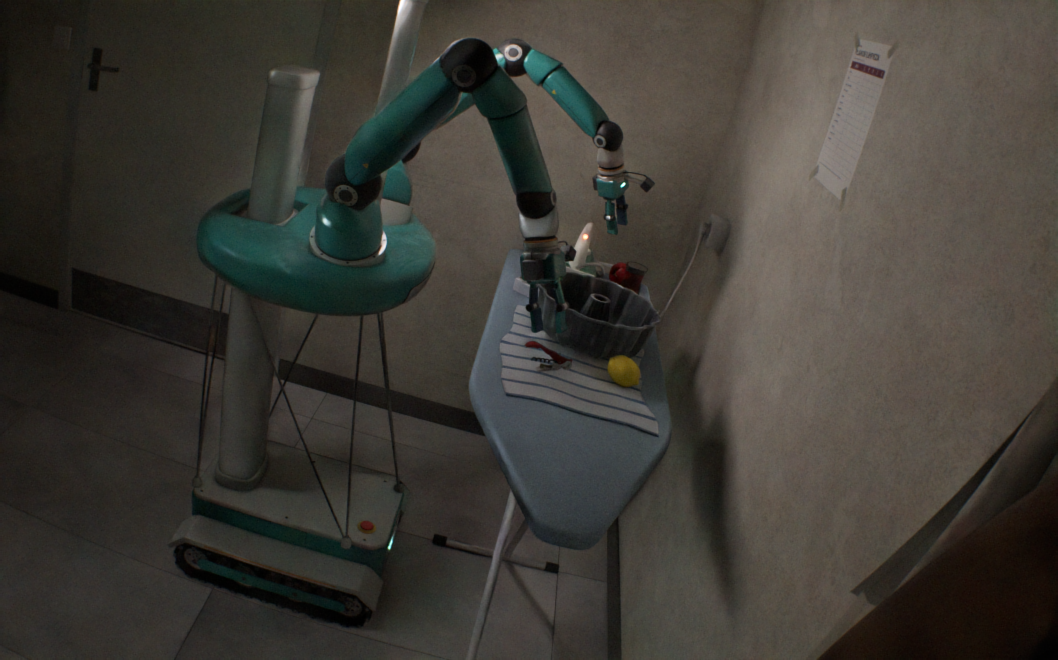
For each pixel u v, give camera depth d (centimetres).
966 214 86.8
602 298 163.5
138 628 165.2
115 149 253.2
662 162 242.5
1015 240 74.6
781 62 188.9
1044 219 69.4
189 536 179.3
